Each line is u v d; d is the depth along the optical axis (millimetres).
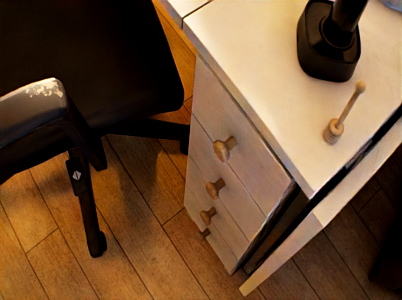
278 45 557
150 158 1290
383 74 555
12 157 741
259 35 560
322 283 1190
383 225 1258
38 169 1258
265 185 609
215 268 1192
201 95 647
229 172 711
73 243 1190
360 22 583
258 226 720
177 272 1182
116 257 1186
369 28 581
